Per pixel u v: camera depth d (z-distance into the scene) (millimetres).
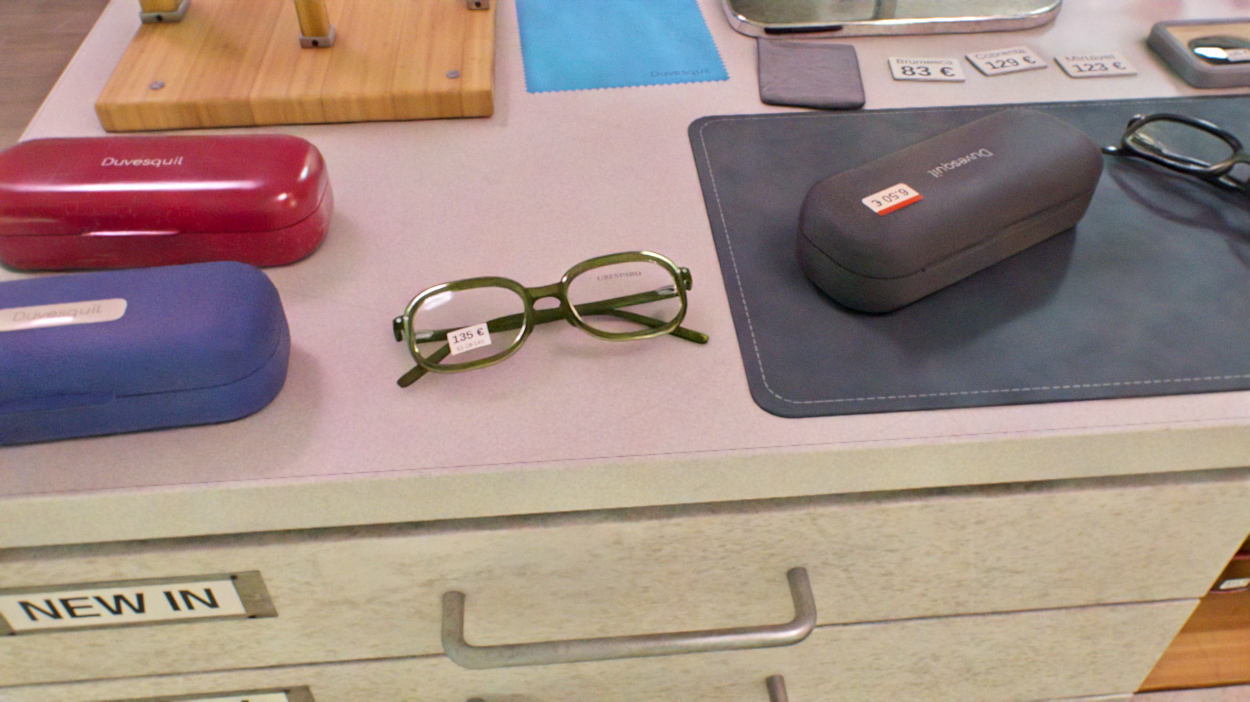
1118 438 422
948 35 678
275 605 457
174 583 437
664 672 528
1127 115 599
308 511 410
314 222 489
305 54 613
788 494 429
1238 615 669
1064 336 458
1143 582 507
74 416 400
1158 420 423
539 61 648
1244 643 654
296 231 482
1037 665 558
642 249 507
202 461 405
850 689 558
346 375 441
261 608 455
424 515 418
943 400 429
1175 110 604
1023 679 568
